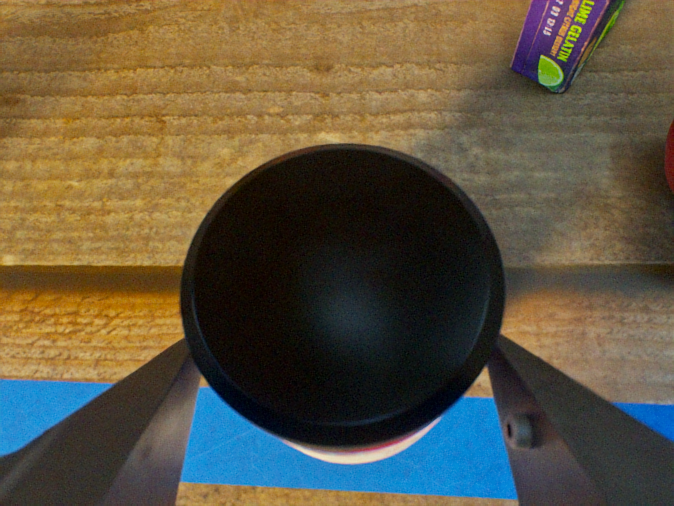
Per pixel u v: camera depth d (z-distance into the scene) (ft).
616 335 0.553
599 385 0.532
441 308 0.305
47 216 0.660
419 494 0.497
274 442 0.525
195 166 0.682
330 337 0.301
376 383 0.288
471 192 0.641
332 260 0.322
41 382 0.566
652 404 0.520
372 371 0.291
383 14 0.786
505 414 0.330
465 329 0.298
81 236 0.645
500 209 0.628
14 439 0.541
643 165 0.644
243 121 0.711
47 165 0.696
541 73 0.686
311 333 0.303
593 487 0.219
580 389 0.292
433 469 0.506
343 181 0.348
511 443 0.293
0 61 0.788
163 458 0.282
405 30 0.769
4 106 0.747
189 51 0.775
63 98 0.748
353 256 0.323
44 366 0.574
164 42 0.786
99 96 0.746
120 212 0.657
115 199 0.666
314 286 0.316
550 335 0.557
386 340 0.298
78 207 0.664
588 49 0.650
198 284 0.320
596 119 0.679
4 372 0.574
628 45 0.732
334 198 0.342
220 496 0.506
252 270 0.323
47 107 0.742
